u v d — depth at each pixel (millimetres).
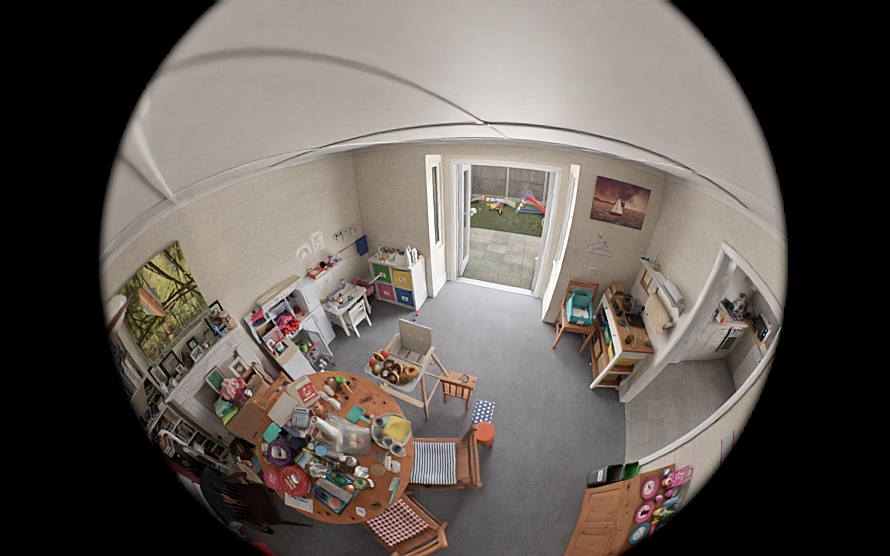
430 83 303
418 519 614
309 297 2195
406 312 3167
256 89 136
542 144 1823
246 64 68
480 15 94
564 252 2299
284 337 1849
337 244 2890
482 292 3547
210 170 450
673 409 1012
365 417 1128
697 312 770
